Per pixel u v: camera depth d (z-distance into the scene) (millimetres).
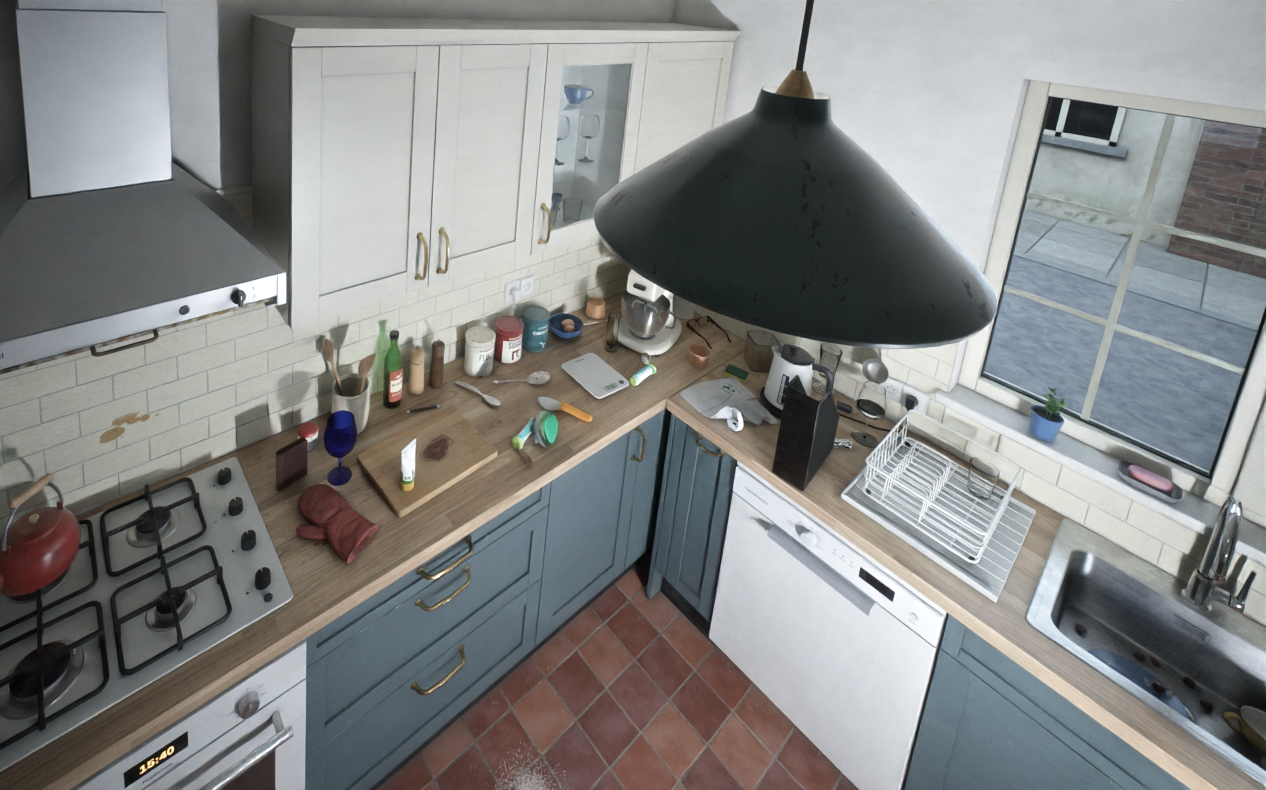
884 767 1684
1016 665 1448
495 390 2152
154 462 1664
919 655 1596
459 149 1734
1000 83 1856
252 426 1830
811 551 1809
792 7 2349
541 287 2547
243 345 1762
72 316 1075
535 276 2510
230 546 1502
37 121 1173
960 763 1554
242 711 1253
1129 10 1629
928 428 2060
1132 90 1633
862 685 1718
